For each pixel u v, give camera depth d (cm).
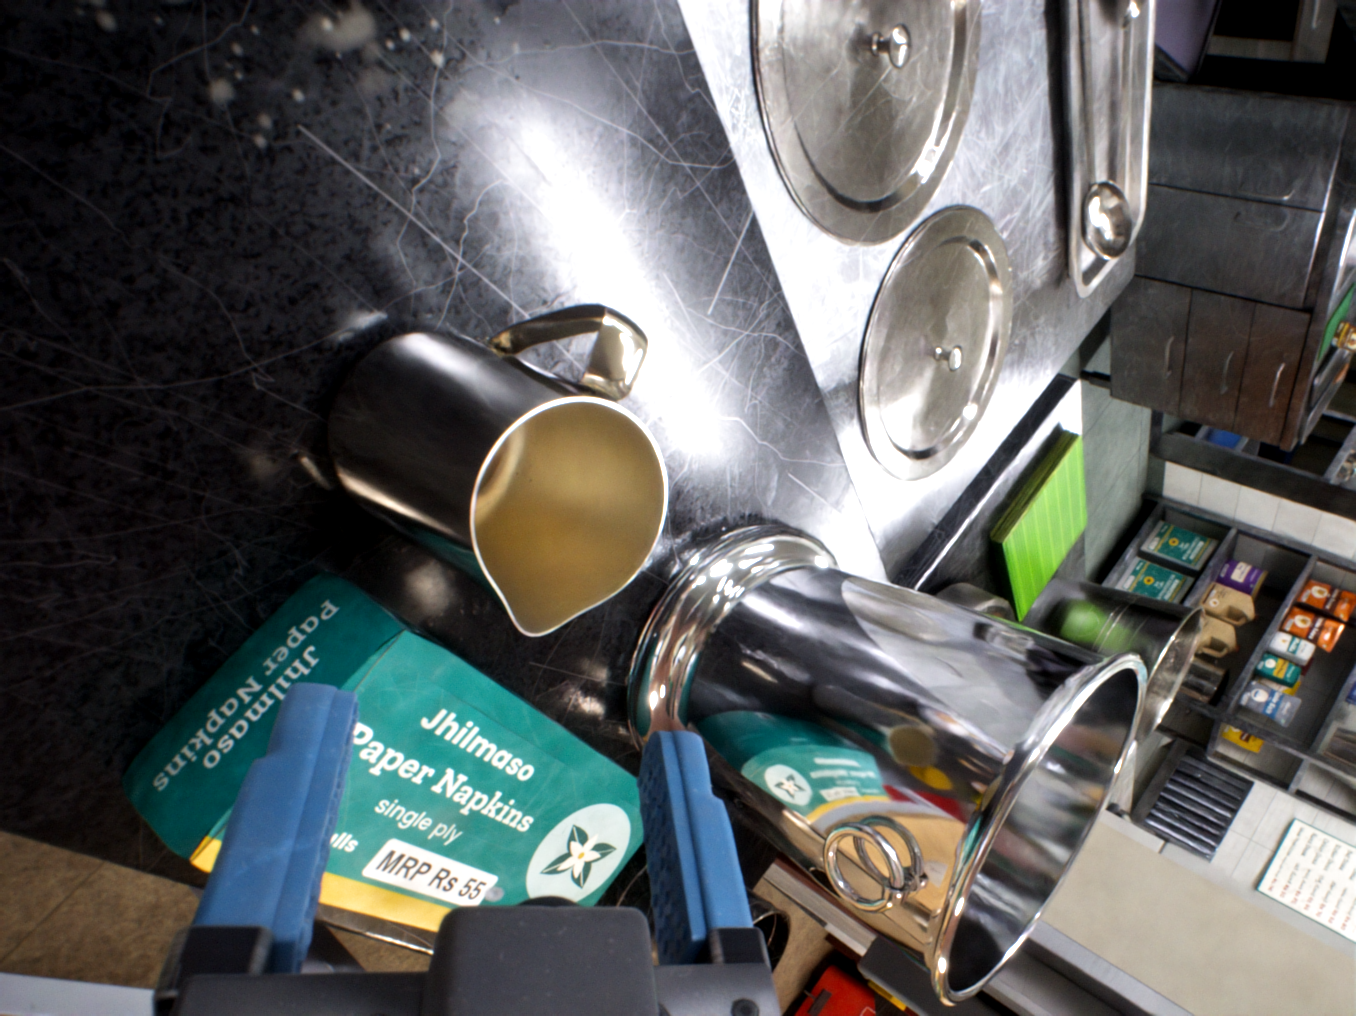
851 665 41.0
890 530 91.3
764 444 47.8
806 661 42.1
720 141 37.1
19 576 24.6
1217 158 219.5
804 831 41.7
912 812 37.2
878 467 84.1
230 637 29.9
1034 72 76.7
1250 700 390.0
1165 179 232.2
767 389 46.1
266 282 26.3
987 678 38.7
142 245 23.7
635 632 46.1
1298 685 409.8
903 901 36.8
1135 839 66.0
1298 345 248.7
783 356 46.0
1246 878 382.8
